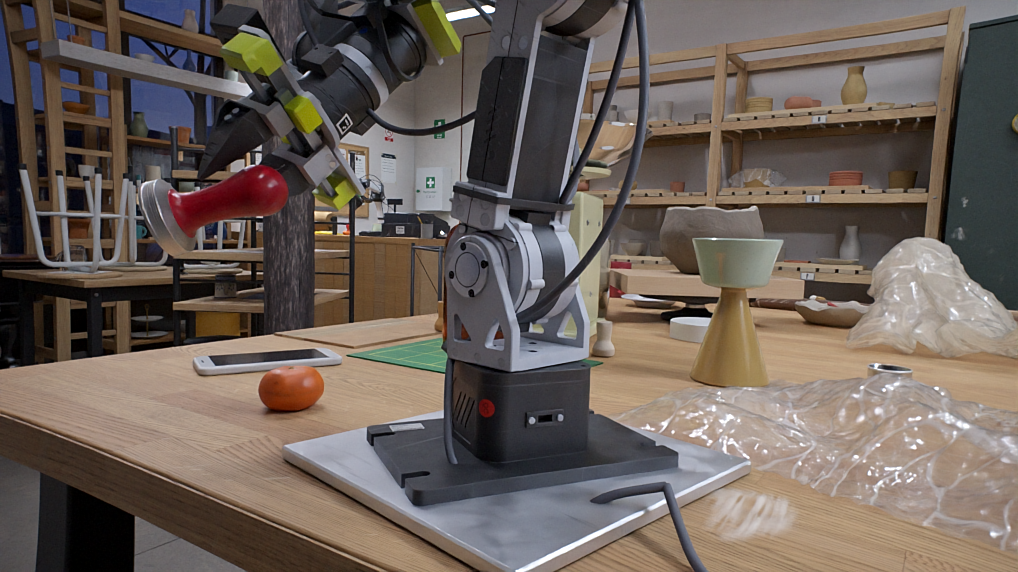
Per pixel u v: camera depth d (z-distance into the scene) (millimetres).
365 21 525
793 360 892
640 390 685
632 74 3722
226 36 503
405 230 4369
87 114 4306
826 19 3165
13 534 2017
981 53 2449
